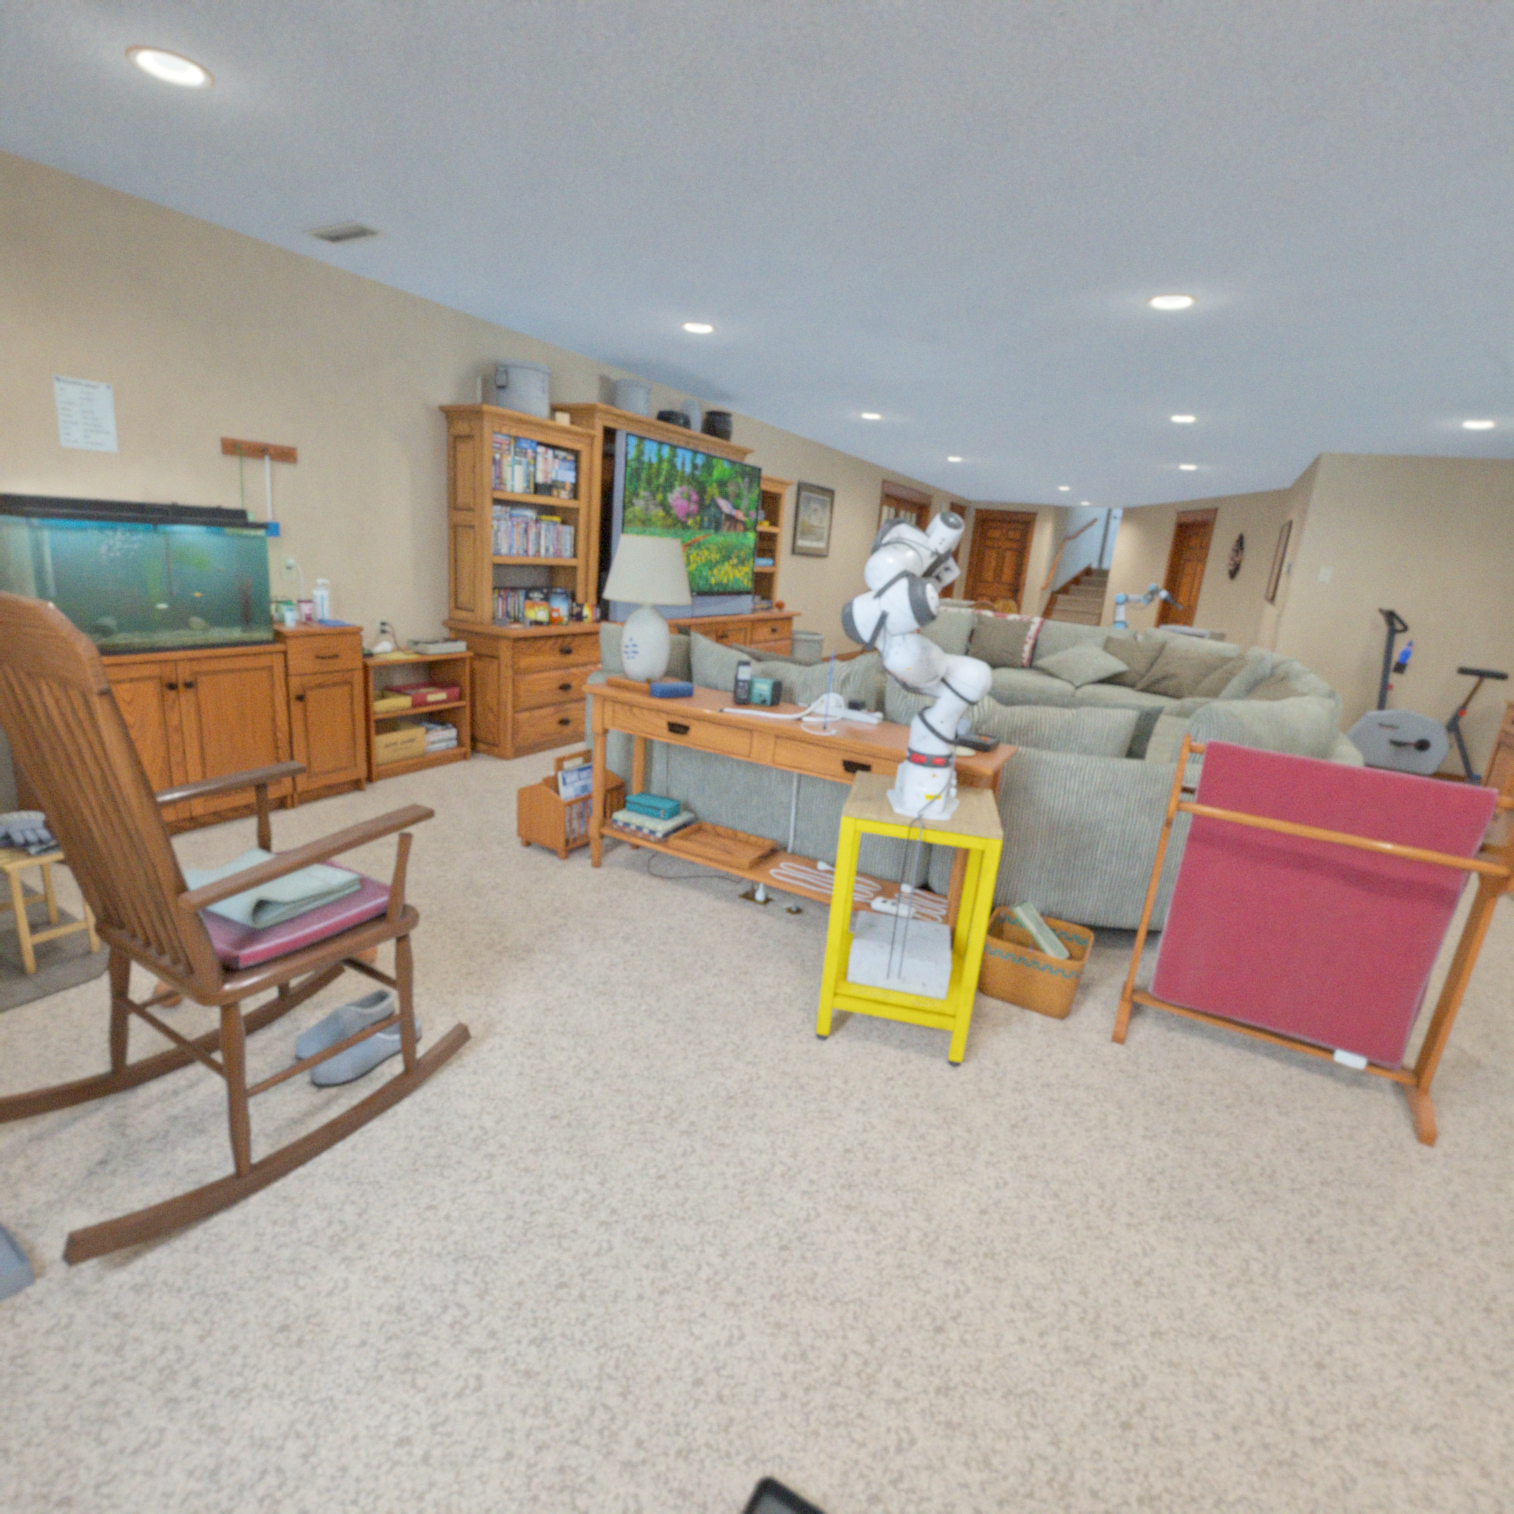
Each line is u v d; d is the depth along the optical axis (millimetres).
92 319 2746
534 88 1920
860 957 2092
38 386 2656
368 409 3729
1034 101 1793
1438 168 1873
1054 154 2018
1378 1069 2016
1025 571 12790
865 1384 1222
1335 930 2001
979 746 2386
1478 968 2833
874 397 5394
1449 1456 1164
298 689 3270
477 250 3124
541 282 3477
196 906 1240
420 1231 1422
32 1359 1131
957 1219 1556
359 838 1504
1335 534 5806
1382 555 5690
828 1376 1230
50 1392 1091
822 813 2951
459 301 3878
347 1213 1444
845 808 1950
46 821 1481
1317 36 1470
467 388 4187
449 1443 1088
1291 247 2414
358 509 3790
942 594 13083
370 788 3722
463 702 4182
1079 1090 1982
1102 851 2588
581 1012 2131
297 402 3435
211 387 3128
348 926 1579
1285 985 2071
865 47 1655
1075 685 5863
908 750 2034
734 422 6483
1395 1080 2111
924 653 1750
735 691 2751
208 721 2983
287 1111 1677
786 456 7354
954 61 1674
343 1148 1594
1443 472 5430
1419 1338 1360
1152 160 1996
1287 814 2000
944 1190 1627
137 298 2849
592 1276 1367
